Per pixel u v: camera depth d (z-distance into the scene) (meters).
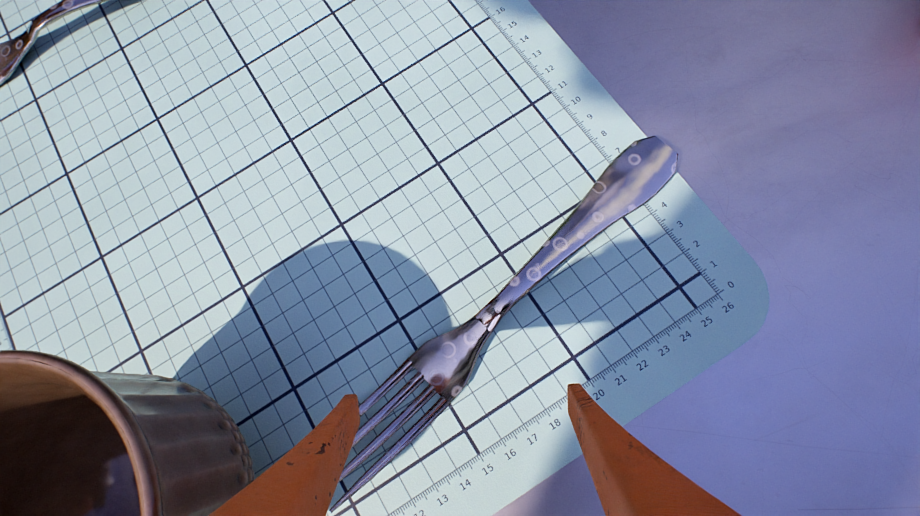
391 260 0.210
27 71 0.258
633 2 0.232
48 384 0.140
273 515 0.087
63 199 0.235
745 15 0.224
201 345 0.209
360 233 0.214
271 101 0.237
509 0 0.237
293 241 0.217
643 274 0.197
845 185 0.200
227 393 0.203
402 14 0.242
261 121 0.235
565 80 0.223
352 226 0.216
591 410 0.122
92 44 0.258
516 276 0.189
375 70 0.235
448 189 0.215
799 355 0.185
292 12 0.250
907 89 0.207
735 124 0.211
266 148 0.231
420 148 0.222
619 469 0.096
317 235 0.216
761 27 0.222
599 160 0.211
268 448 0.195
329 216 0.218
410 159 0.221
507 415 0.189
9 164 0.244
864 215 0.196
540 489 0.183
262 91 0.239
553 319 0.196
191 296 0.215
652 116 0.216
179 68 0.248
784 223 0.198
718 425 0.182
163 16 0.258
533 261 0.190
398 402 0.192
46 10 0.250
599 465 0.106
